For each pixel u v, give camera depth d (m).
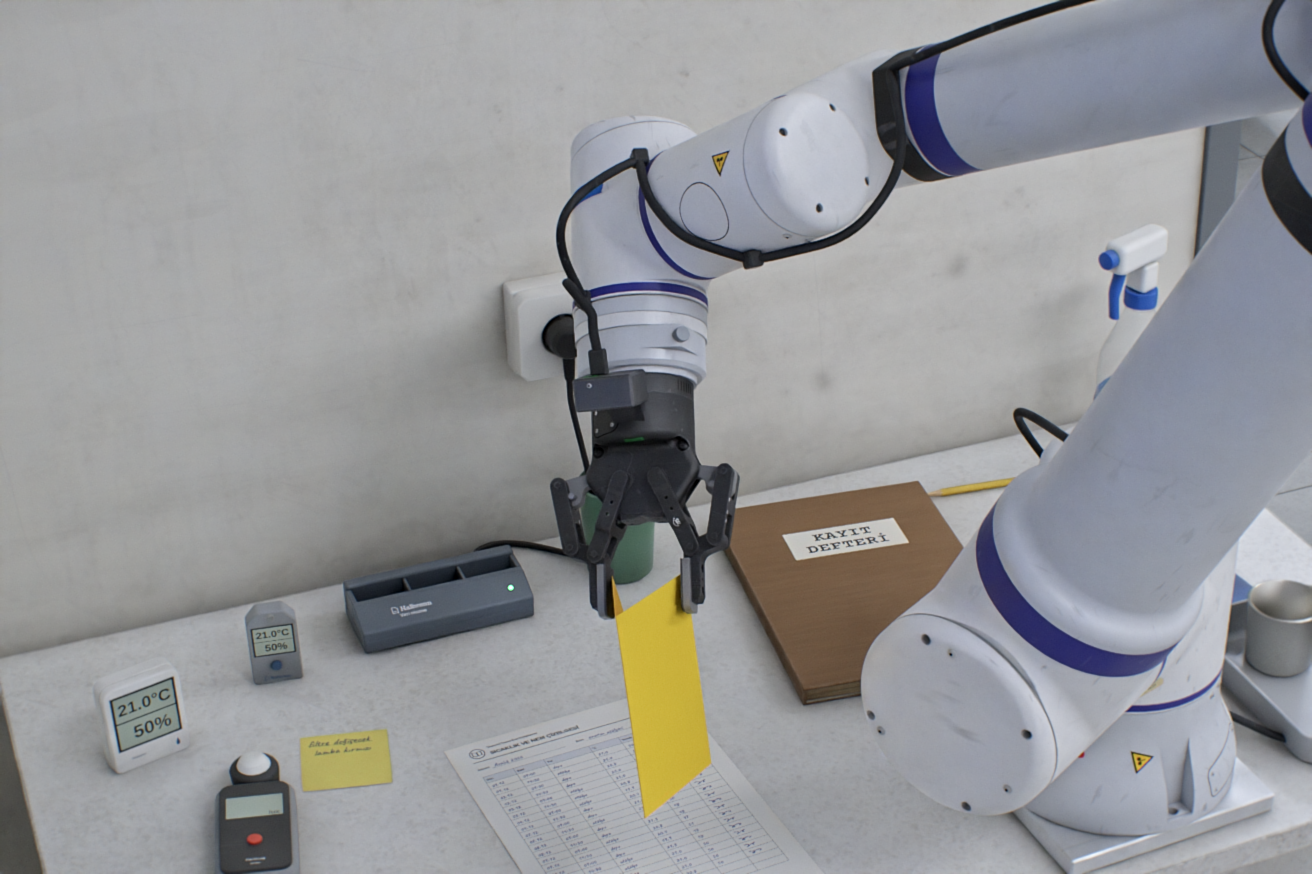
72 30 1.810
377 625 2.029
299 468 2.079
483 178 2.008
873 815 1.826
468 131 1.981
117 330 1.949
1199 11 1.442
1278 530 2.176
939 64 1.601
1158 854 1.772
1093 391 2.378
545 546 2.173
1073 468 1.464
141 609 2.089
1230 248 1.321
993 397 2.333
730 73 2.047
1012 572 1.503
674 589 1.627
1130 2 1.496
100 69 1.834
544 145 2.014
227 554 2.095
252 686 1.998
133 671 1.874
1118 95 1.495
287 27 1.876
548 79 1.985
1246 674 1.970
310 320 2.013
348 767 1.895
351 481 2.106
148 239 1.920
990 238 2.237
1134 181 2.268
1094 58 1.499
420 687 1.992
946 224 2.210
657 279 1.645
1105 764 1.750
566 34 1.971
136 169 1.887
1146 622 1.494
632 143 1.670
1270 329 1.307
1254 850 1.787
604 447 1.662
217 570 2.099
